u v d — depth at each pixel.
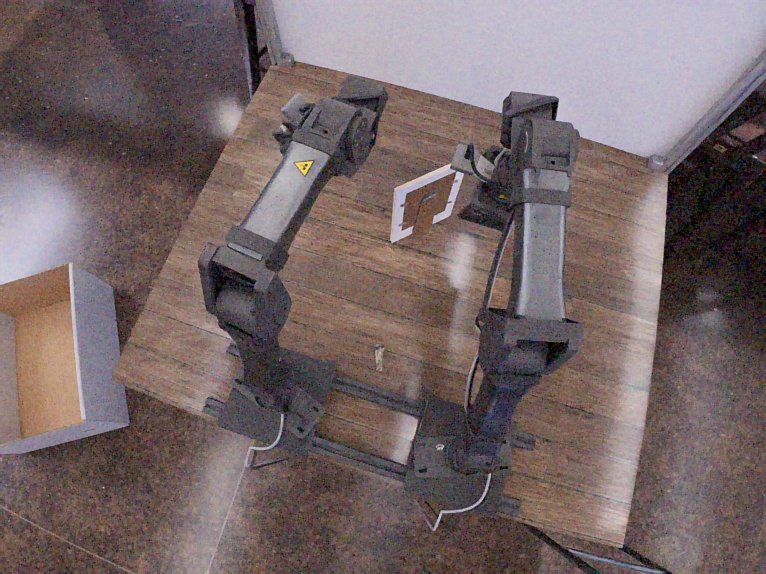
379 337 0.937
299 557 1.506
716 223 1.985
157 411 1.669
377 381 0.906
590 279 0.987
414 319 0.951
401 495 1.584
